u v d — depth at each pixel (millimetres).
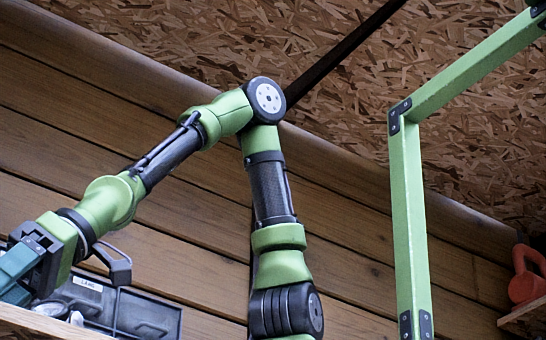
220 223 2112
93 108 2055
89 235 1325
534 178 2504
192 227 2064
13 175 1886
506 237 2660
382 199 2442
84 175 1967
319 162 2371
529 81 2229
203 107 1524
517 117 2324
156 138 2116
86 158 1988
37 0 2064
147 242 1982
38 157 1924
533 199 2573
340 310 2199
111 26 2119
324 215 2302
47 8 2081
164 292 1954
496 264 2591
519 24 1375
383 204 2436
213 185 2149
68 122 2002
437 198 2566
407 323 1338
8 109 1938
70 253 1307
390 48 2156
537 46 2143
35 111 1968
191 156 2150
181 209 2069
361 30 2093
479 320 2449
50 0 2064
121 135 2065
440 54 2167
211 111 1531
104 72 2114
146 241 1982
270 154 1569
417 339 1318
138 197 1411
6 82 1959
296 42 2147
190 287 1994
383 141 2401
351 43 2106
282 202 1558
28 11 2069
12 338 1034
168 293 1958
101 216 1354
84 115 2033
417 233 1412
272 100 1596
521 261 2484
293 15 2085
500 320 2456
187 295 1981
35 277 1308
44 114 1977
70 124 2003
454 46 2147
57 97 2014
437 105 1491
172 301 1958
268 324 1489
